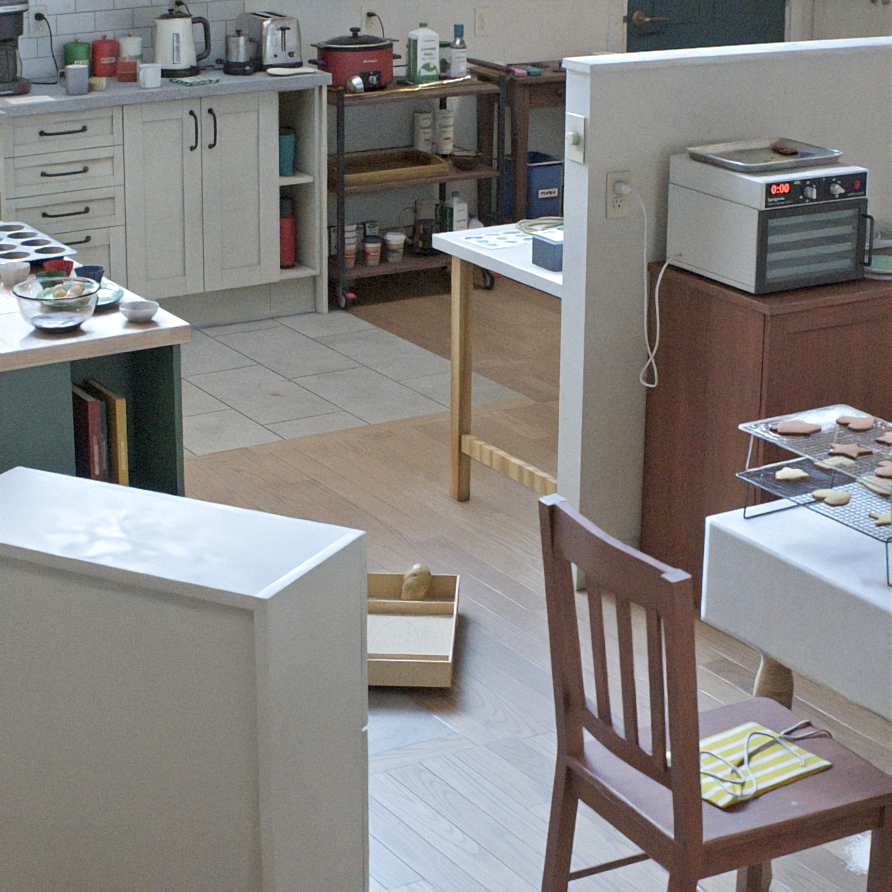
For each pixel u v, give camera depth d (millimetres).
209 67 7938
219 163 7699
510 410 7014
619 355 5451
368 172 8061
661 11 9115
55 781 3892
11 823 3975
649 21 9021
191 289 7782
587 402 5438
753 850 3464
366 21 8378
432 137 8692
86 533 3808
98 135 7429
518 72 8438
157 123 7535
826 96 5578
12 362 4371
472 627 5352
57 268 4908
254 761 3672
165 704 3722
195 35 8015
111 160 7482
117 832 3861
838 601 3636
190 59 7718
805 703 4941
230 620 3607
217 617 3617
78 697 3807
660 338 5425
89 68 7697
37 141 7315
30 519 3871
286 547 3757
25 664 3841
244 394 7154
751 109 5458
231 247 7829
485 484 6343
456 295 6021
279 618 3587
